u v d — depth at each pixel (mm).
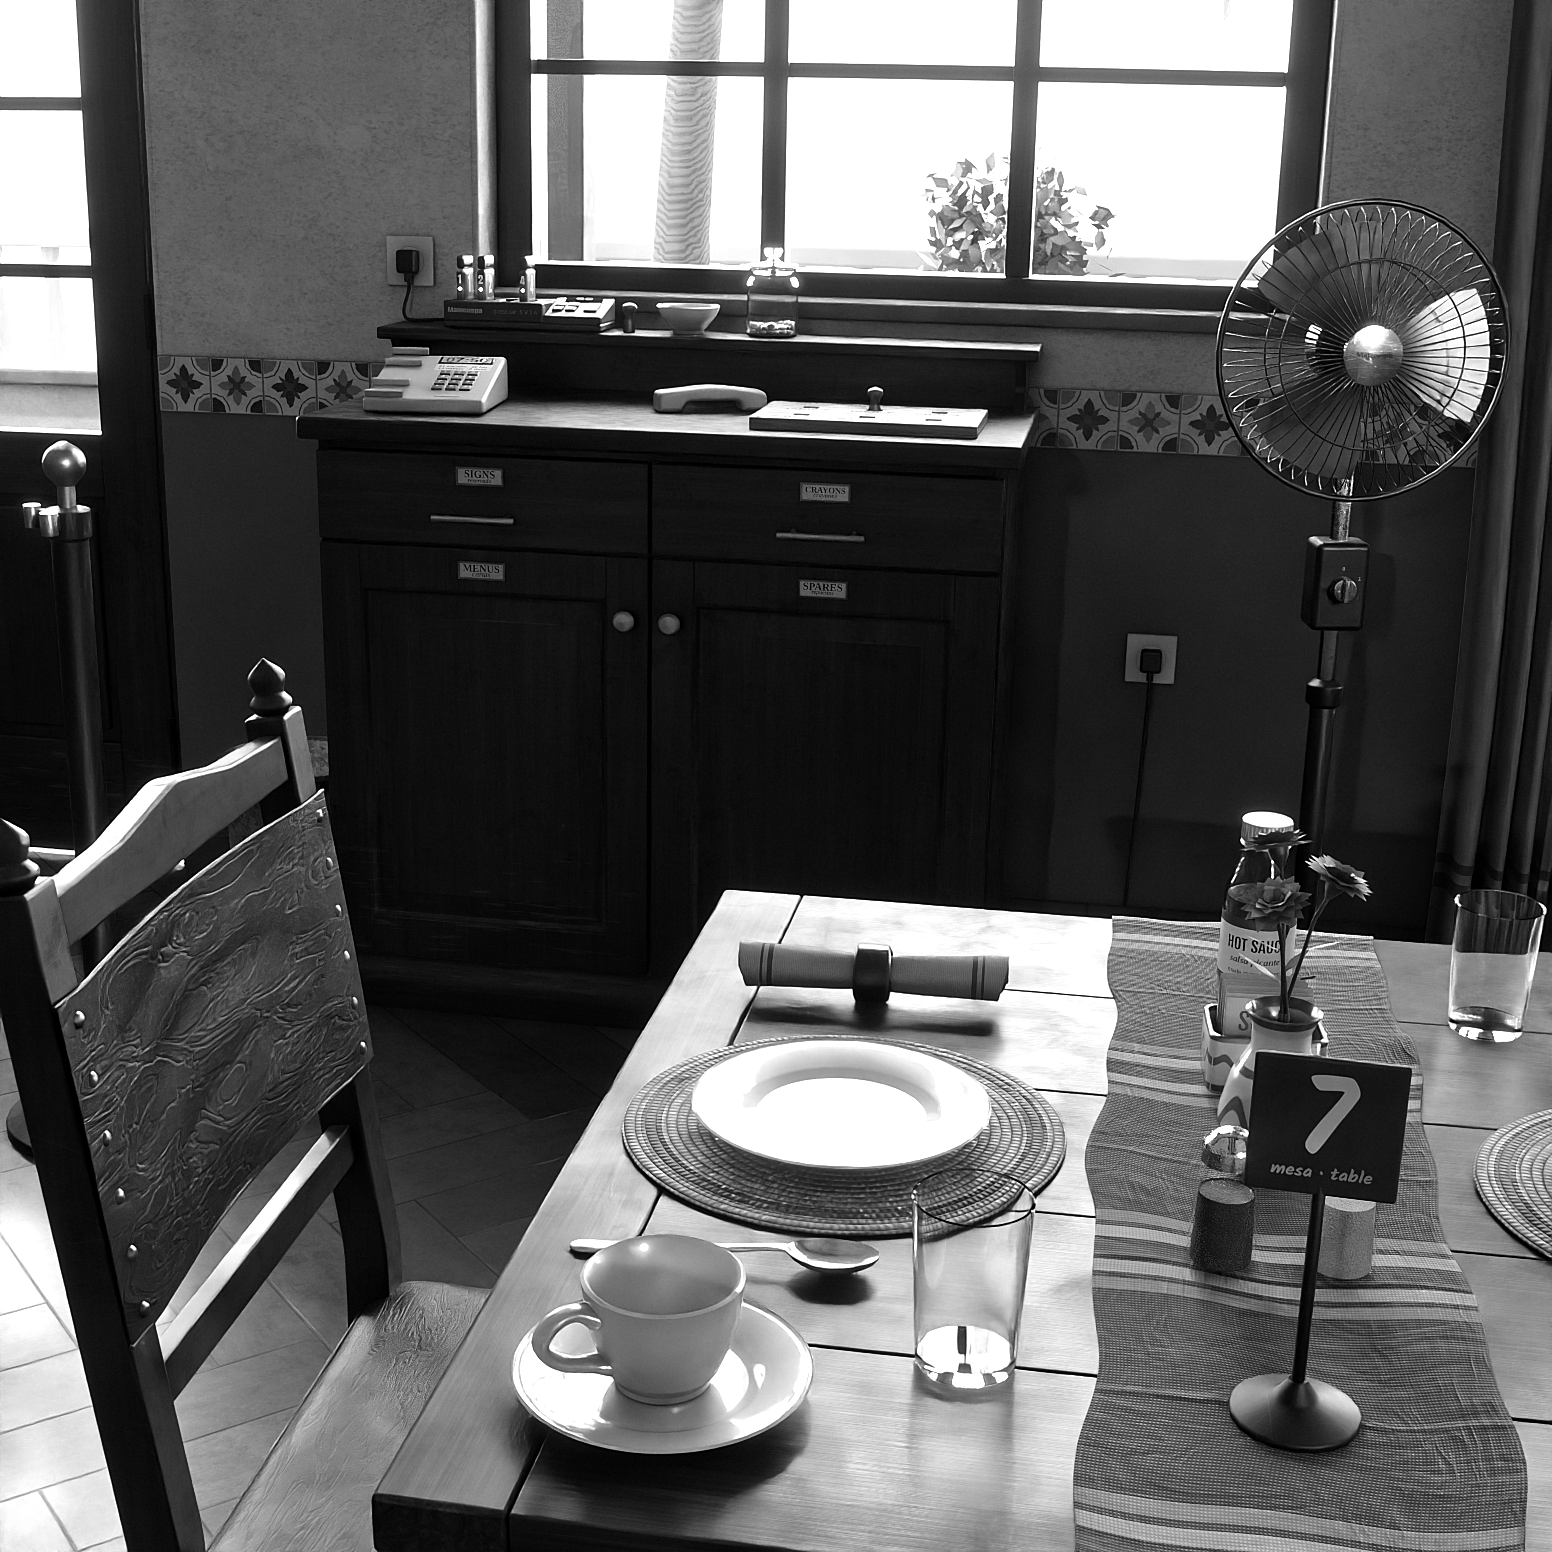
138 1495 1344
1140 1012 1622
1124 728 3663
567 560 3227
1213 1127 1435
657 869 3344
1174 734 3651
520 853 3378
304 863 1634
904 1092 1455
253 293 3714
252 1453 2308
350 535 3276
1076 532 3583
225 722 3955
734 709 3249
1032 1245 1278
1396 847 3639
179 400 3789
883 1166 1325
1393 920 3676
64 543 2816
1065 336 3496
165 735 4084
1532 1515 1028
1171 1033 1585
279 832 1598
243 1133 1521
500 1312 1192
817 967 1622
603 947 3398
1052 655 3649
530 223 3706
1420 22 3267
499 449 3217
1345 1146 1056
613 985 3430
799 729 3240
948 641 3165
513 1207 2858
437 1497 1028
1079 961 1726
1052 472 3562
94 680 2886
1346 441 2993
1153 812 3696
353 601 3306
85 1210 1289
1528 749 3467
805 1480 1048
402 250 3615
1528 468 3365
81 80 3751
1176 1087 1495
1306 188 3469
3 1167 2931
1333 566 3035
